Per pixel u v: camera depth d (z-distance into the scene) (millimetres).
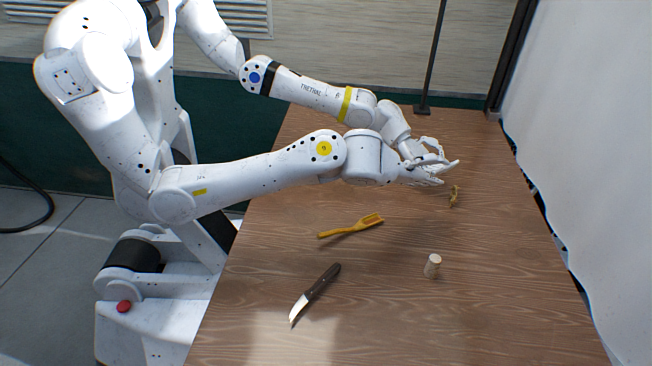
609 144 754
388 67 1425
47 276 1688
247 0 1330
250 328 710
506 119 1290
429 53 1372
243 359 665
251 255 847
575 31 905
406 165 777
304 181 725
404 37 1349
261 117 1634
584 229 816
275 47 1434
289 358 668
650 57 664
